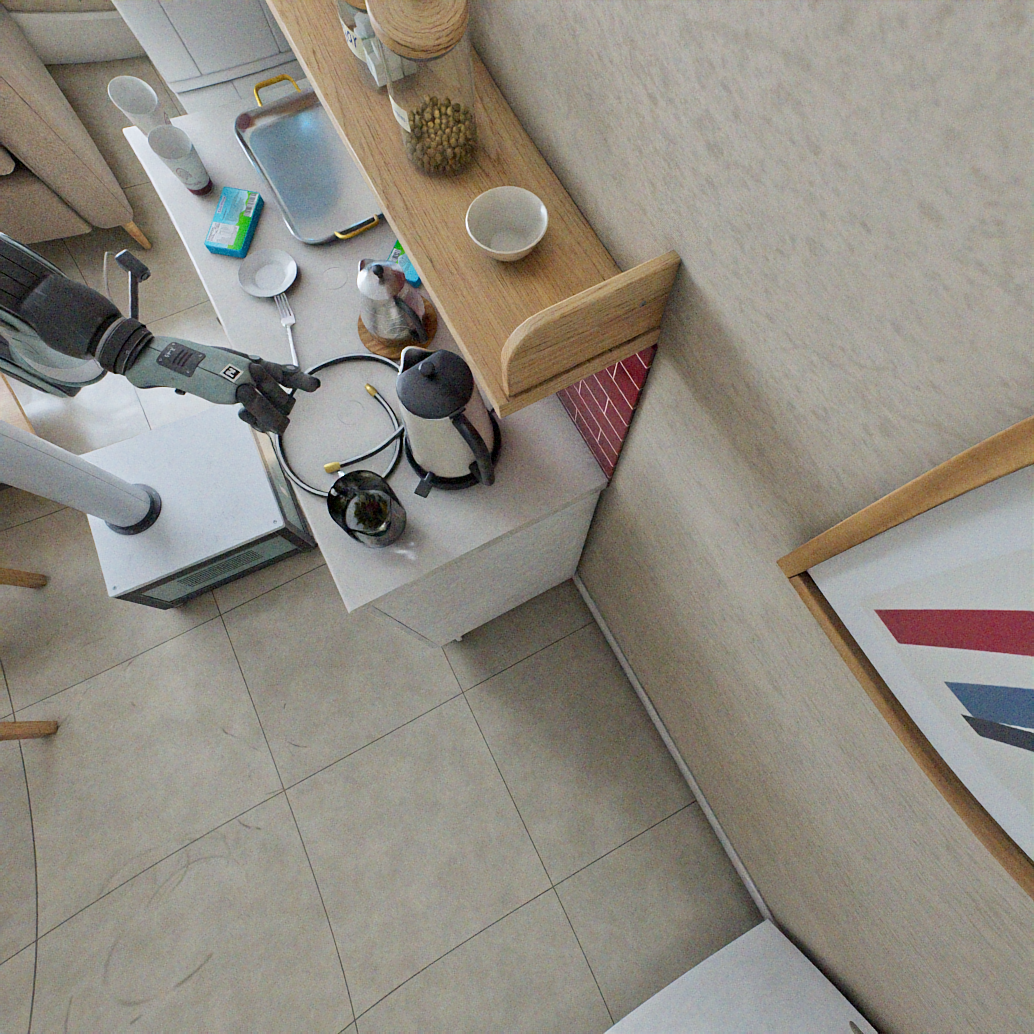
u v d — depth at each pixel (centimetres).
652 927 161.8
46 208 207.3
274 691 181.8
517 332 53.4
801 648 68.6
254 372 67.3
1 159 194.5
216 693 181.9
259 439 182.4
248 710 180.3
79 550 196.4
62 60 252.7
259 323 115.3
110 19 248.6
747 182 42.8
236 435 174.3
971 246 31.7
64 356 72.9
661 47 45.5
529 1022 156.5
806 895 116.9
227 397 66.0
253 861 168.2
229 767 175.6
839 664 62.4
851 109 34.4
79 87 251.2
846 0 33.4
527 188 69.5
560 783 172.6
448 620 147.5
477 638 185.5
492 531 101.8
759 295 47.0
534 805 171.0
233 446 173.2
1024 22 28.6
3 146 197.9
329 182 125.0
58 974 164.0
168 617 189.2
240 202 121.6
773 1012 126.7
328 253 120.0
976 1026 80.6
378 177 70.4
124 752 177.6
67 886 168.7
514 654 183.8
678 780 172.4
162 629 188.1
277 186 124.8
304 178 125.4
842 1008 120.6
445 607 132.7
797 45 36.0
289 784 173.9
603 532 128.5
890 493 40.8
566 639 184.9
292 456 106.7
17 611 190.8
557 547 134.5
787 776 93.8
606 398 86.3
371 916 163.6
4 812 174.6
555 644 184.5
